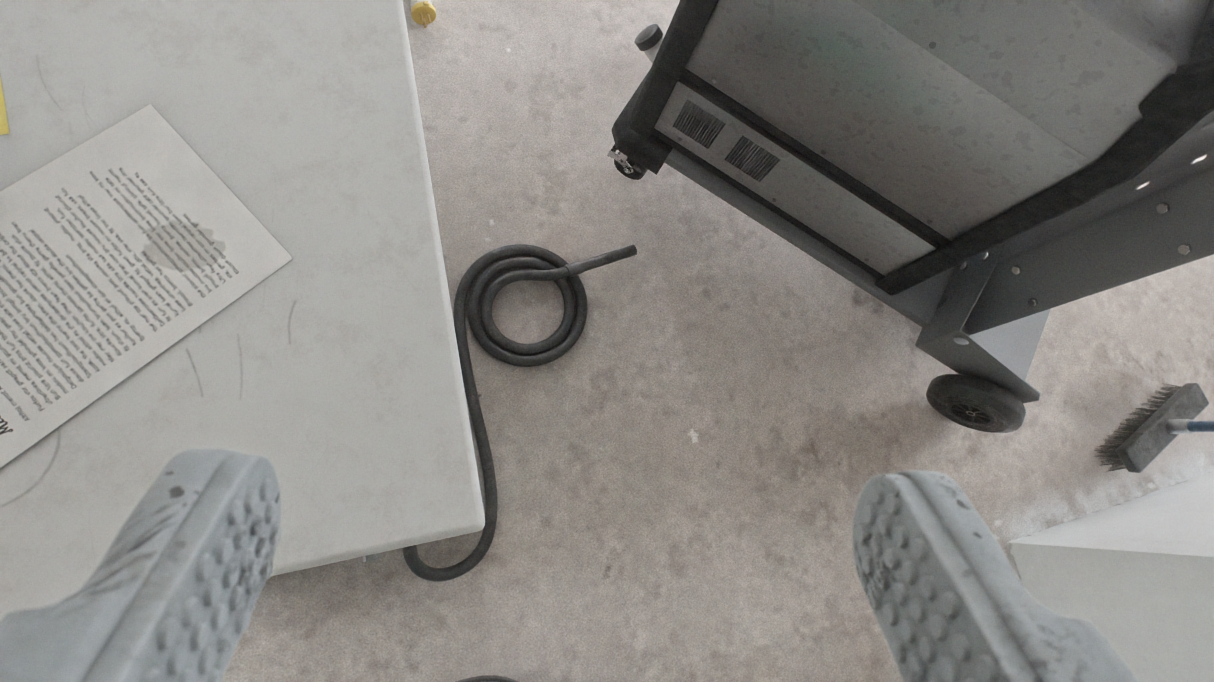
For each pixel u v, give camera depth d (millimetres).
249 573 90
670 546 1332
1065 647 75
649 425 1378
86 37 485
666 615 1300
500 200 1422
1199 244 980
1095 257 1129
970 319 1419
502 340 1333
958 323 1314
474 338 1345
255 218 478
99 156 465
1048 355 1620
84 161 462
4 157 453
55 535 408
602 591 1286
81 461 421
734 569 1347
